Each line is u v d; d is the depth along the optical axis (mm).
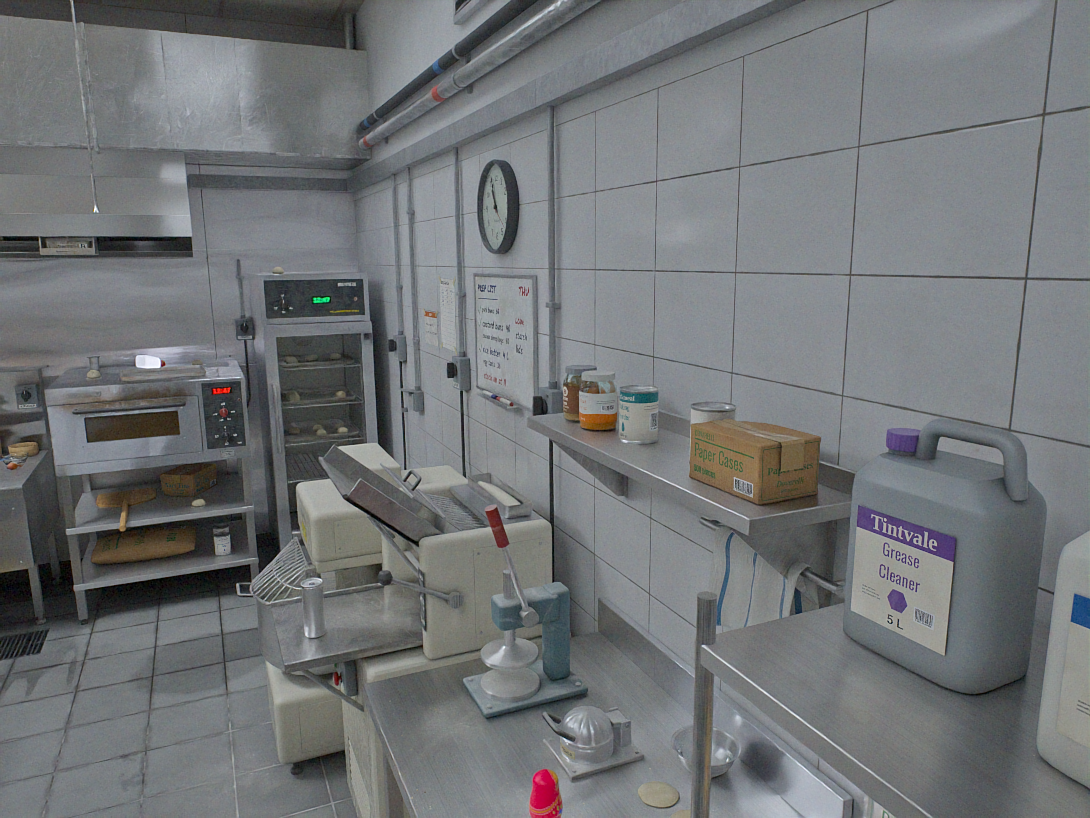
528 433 2618
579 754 1607
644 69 1781
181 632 3943
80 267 4416
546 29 2103
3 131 3685
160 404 3918
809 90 1324
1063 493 990
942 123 1100
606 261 2023
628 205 1898
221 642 3835
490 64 2486
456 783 1570
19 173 3820
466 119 2755
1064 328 970
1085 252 940
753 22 1432
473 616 2155
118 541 4276
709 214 1607
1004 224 1030
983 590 827
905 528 886
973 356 1088
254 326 4673
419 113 3290
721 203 1568
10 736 3090
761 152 1447
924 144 1129
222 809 2667
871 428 1266
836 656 938
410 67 3522
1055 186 965
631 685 1923
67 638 3891
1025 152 996
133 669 3589
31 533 3815
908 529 882
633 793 1536
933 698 847
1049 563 1015
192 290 4669
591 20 1983
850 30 1233
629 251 1913
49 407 3774
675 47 1598
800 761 1470
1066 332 969
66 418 3811
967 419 1105
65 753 2980
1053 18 950
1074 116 937
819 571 1377
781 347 1444
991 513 813
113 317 4525
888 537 908
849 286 1282
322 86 4217
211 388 4056
